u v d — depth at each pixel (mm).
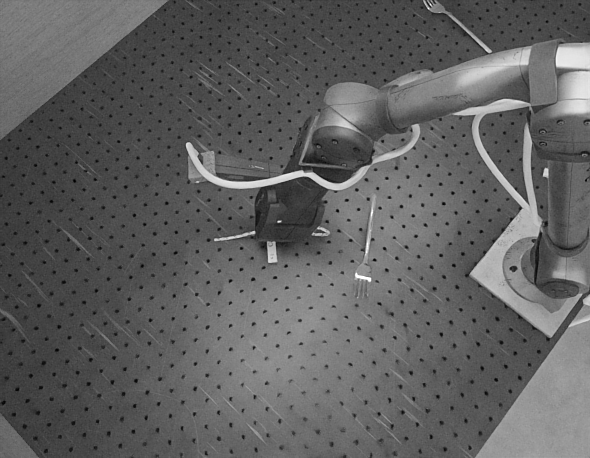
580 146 433
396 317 816
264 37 1003
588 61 414
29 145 932
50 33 875
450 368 788
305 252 855
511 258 820
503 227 863
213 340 809
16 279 848
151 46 1001
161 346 807
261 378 788
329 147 552
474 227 864
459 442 753
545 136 436
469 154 910
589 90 406
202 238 866
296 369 792
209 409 774
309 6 1027
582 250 674
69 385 790
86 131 939
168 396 782
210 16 1023
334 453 751
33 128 944
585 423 1547
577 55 418
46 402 782
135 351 805
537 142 449
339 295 829
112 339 812
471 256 847
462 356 794
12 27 815
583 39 989
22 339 815
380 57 983
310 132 601
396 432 759
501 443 1533
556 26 1000
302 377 788
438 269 841
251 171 710
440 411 768
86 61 975
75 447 760
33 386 790
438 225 867
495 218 869
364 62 980
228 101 956
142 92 966
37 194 899
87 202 892
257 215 804
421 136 924
